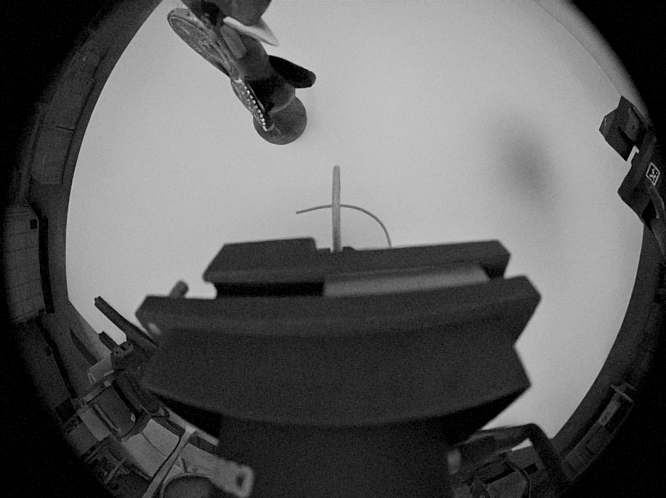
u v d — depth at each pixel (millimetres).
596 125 249
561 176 272
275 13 250
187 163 283
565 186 274
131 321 316
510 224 285
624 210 269
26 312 652
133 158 281
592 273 290
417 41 255
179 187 287
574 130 258
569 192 274
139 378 234
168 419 1249
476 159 276
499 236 287
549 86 249
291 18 252
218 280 60
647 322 1075
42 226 975
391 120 273
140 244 298
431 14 244
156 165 283
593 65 214
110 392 158
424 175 281
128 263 302
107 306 307
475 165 277
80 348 1216
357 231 290
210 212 290
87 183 286
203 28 91
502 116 266
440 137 274
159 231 295
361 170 282
